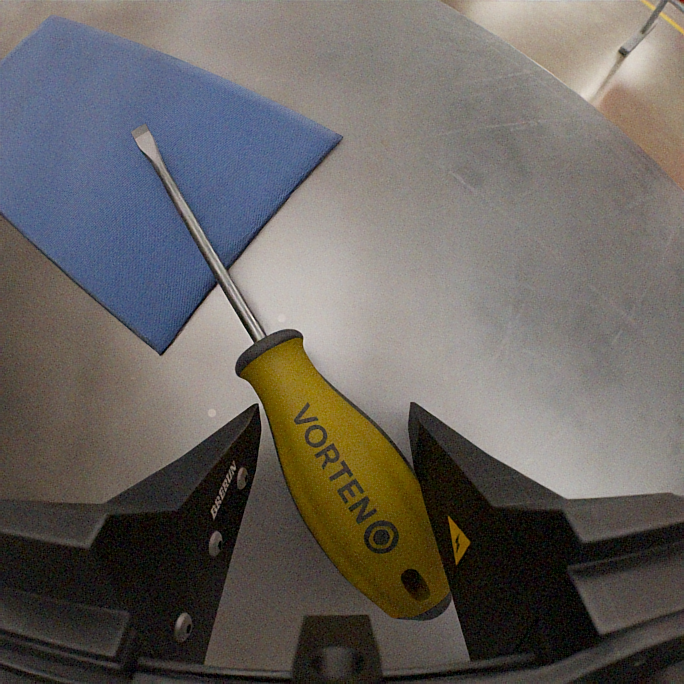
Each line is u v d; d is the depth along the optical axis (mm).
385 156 162
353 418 114
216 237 152
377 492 103
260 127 162
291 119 163
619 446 139
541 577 53
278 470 138
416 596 103
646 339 148
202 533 79
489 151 163
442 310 149
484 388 144
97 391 142
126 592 51
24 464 136
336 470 104
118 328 147
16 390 142
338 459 105
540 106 170
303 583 130
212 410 142
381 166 161
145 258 150
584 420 141
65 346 146
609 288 152
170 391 143
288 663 124
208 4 184
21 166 161
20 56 178
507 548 64
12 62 178
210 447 94
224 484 91
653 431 140
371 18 181
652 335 148
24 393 142
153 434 140
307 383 116
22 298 150
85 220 154
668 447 139
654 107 1142
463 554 82
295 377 116
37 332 147
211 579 84
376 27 179
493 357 146
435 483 99
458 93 170
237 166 158
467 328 148
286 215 156
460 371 145
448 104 168
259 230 154
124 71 171
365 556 100
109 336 147
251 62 173
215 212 154
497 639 66
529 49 1173
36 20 189
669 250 156
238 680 50
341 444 107
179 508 70
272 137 161
